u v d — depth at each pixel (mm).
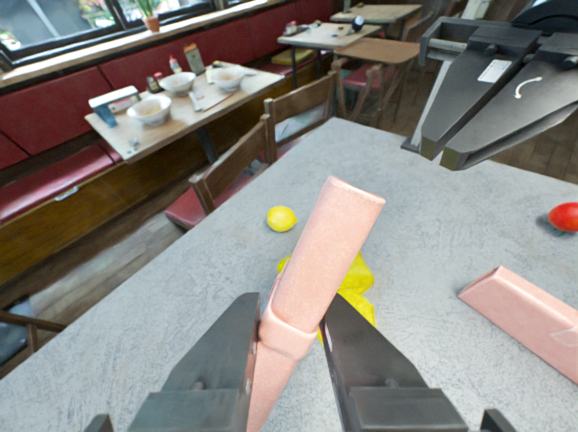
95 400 348
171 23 1660
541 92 123
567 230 410
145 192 1680
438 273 414
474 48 149
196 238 534
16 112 1283
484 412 77
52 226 1359
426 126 148
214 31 1828
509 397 297
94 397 351
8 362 1094
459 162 142
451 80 151
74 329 425
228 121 1903
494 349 332
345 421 85
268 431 303
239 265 473
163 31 1503
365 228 108
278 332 123
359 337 110
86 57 1302
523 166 1538
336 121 811
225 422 70
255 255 485
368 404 74
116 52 1489
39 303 1284
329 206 109
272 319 124
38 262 1423
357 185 587
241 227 540
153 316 424
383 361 96
